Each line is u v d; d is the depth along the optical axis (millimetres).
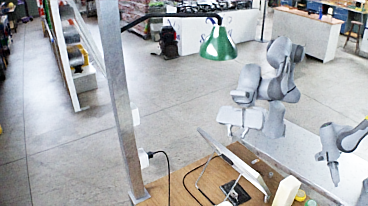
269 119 1620
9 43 6222
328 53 4827
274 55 1121
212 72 4446
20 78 4433
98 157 2596
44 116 3277
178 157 2606
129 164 1081
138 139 2868
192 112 3347
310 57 5145
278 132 1627
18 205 1965
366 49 5206
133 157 1077
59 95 3802
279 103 1572
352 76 4313
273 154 1510
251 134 1693
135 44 5922
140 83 4111
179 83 4088
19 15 9862
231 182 1302
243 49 5518
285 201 1042
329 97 3629
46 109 3438
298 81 4119
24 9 9884
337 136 1019
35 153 2609
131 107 983
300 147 1552
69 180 2291
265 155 1523
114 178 2342
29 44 6474
